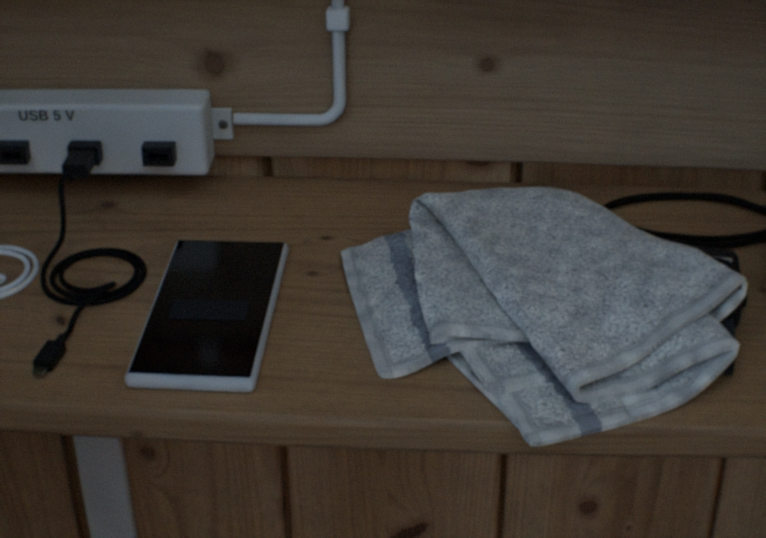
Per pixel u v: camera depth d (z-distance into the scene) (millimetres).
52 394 713
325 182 918
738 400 703
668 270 738
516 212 809
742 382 716
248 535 1100
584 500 1058
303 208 887
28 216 883
